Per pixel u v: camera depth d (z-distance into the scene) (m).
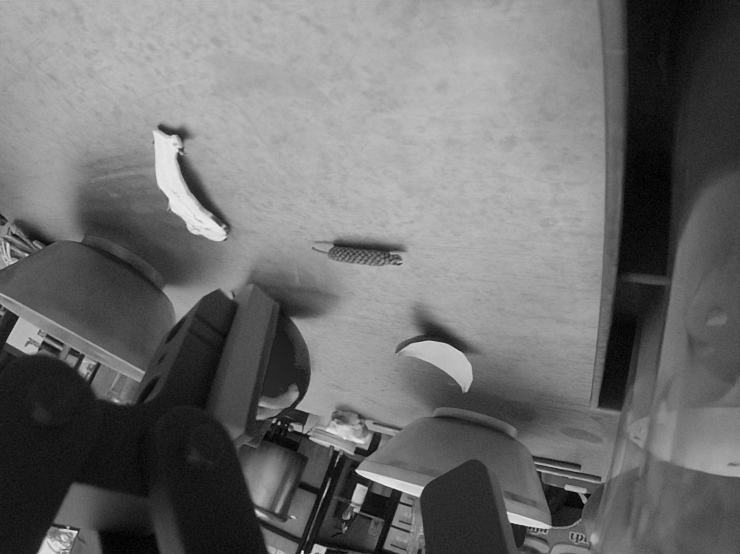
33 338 0.478
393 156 0.130
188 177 0.179
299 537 3.044
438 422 0.334
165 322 0.287
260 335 0.082
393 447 0.330
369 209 0.158
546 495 2.586
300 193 0.163
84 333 0.227
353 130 0.126
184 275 0.291
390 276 0.196
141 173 0.188
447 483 0.126
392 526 3.221
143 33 0.114
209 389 0.070
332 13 0.094
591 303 0.160
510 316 0.191
